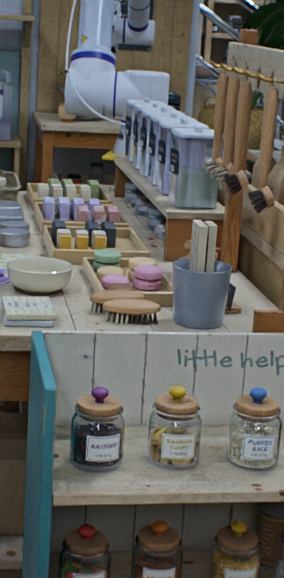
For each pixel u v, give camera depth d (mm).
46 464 1658
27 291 2207
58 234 2527
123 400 1960
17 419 2355
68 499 1683
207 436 1946
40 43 4907
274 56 2064
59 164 5088
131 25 4200
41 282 2170
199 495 1720
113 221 2831
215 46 8337
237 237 2487
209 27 7966
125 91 3580
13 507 2175
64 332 1907
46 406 1632
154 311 2049
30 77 4956
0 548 2138
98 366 1934
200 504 2045
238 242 2491
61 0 4871
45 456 1654
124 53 4984
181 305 2045
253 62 2208
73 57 3636
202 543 2069
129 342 1932
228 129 2270
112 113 3623
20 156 4993
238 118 2174
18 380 2018
